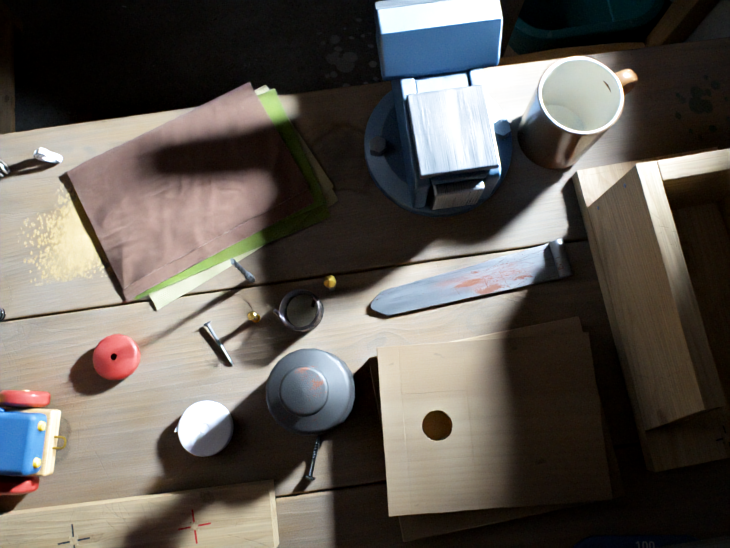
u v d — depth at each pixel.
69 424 0.602
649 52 0.679
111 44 1.689
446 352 0.577
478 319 0.620
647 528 0.576
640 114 0.663
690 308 0.481
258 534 0.553
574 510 0.580
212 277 0.631
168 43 1.688
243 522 0.555
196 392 0.608
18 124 1.642
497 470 0.555
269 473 0.591
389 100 0.651
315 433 0.533
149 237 0.633
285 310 0.616
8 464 0.536
